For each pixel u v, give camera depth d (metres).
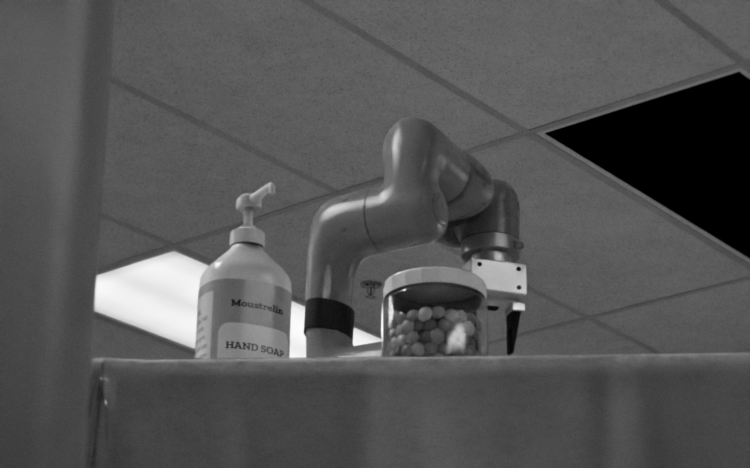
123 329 6.161
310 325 2.319
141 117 4.734
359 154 4.926
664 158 4.944
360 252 2.364
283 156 4.940
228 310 1.810
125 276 5.739
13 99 0.537
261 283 1.829
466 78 4.532
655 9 4.220
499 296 2.518
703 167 4.993
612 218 5.299
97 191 0.551
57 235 0.530
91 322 0.539
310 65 4.475
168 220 5.332
